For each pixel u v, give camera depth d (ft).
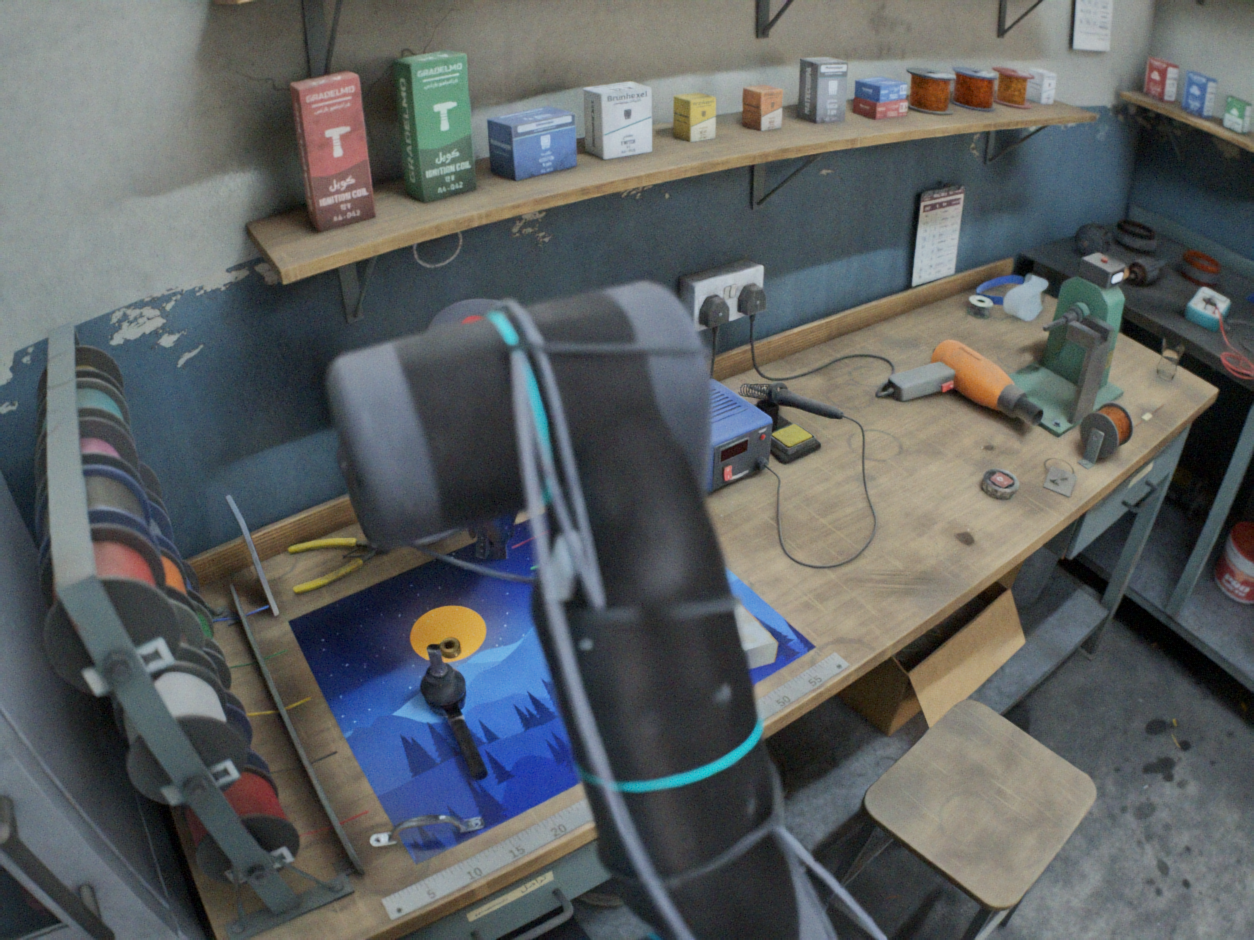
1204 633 6.047
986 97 4.535
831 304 5.399
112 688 1.697
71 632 1.643
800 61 3.924
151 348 3.106
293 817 2.775
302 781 2.904
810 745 5.528
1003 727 4.193
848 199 4.999
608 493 1.366
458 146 3.040
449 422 1.254
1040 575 6.126
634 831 1.405
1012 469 4.350
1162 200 6.913
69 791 2.138
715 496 4.210
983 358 4.778
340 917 2.470
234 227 3.079
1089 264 4.554
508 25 3.282
